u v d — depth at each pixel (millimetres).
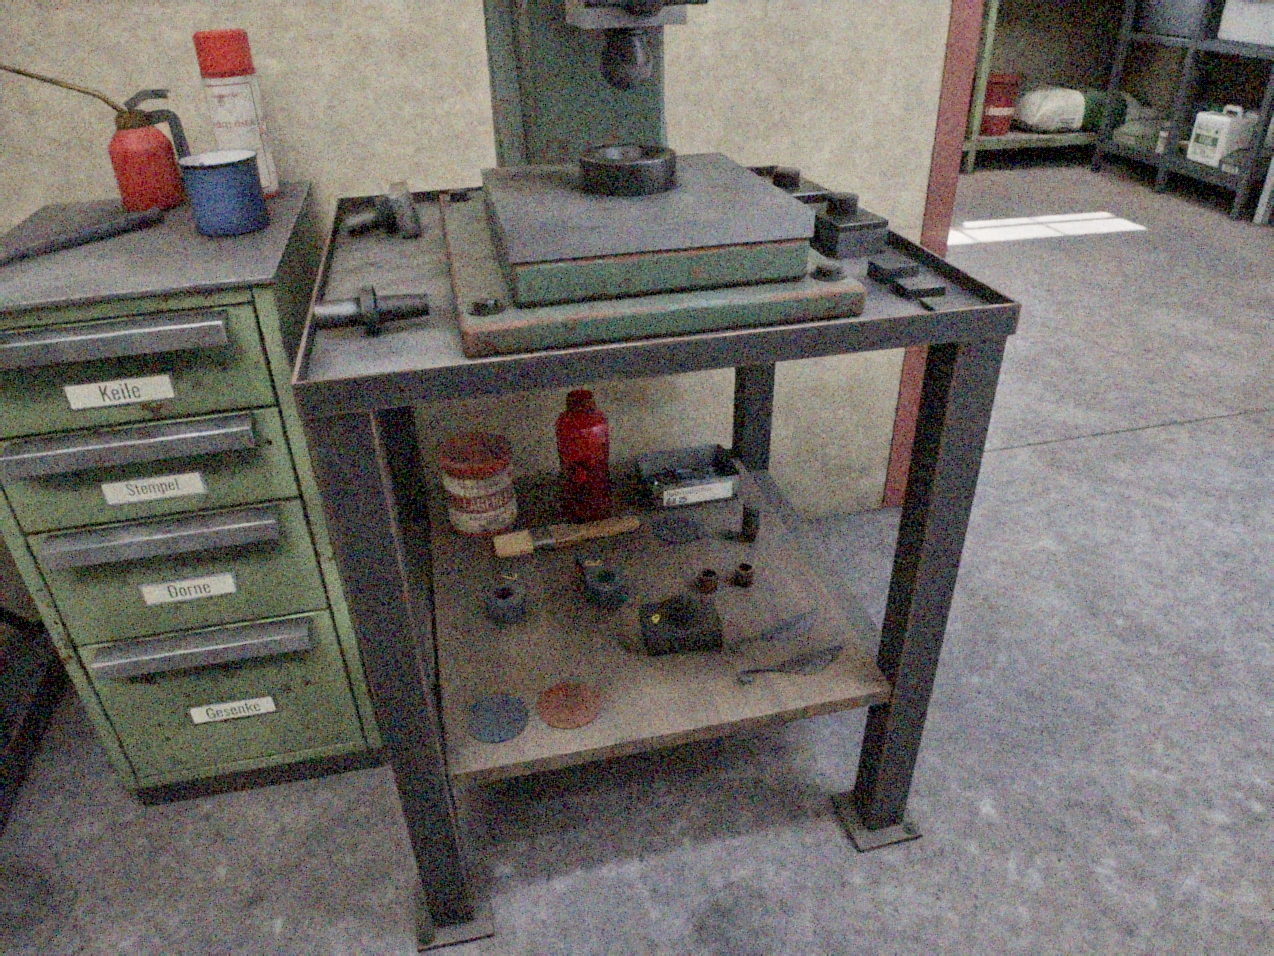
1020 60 4654
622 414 1527
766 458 1435
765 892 1056
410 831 919
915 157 1412
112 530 940
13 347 798
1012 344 2473
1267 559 1594
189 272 862
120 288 826
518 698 983
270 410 923
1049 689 1332
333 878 1081
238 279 840
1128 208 3733
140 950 998
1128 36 3969
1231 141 3631
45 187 1146
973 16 1314
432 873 961
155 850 1115
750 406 1378
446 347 731
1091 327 2574
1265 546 1629
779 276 761
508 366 677
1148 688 1326
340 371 694
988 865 1077
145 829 1143
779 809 1159
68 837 1131
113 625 1007
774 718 965
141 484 928
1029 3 4508
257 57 1131
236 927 1024
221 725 1117
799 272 763
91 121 1121
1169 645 1406
